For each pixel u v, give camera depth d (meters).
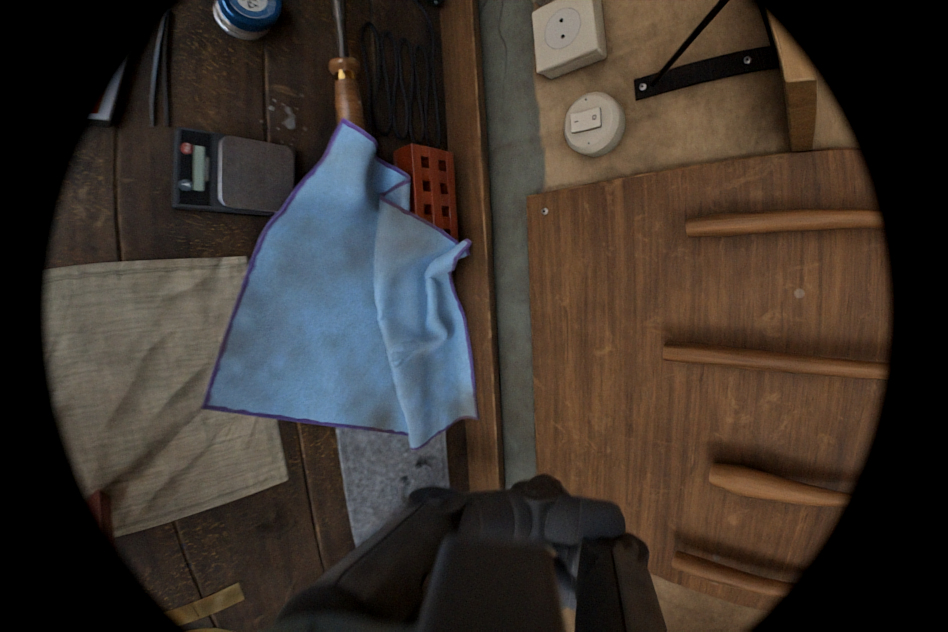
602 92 0.425
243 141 0.353
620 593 0.081
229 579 0.369
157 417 0.323
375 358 0.495
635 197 0.402
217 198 0.345
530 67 0.486
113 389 0.296
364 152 0.398
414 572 0.079
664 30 0.363
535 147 0.500
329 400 0.451
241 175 0.355
